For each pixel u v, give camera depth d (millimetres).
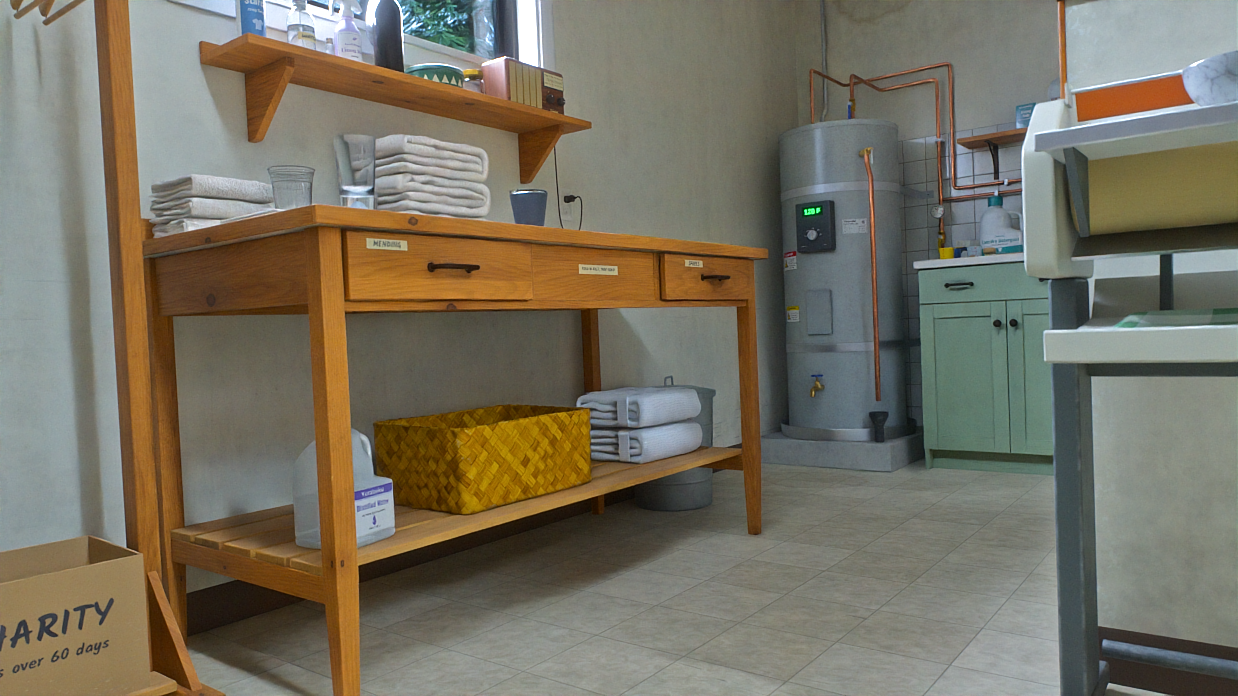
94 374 1821
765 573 2265
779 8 4416
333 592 1480
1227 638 1411
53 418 1759
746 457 2676
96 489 1821
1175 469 1444
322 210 1418
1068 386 1322
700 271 2402
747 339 2654
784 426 4051
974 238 4055
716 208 3880
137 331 1627
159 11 1941
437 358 2570
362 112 2371
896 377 3882
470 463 1889
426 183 2199
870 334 3816
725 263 2513
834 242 3805
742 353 2667
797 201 3923
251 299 1620
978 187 4032
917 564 2288
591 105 3175
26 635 1386
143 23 1913
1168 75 1176
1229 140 1085
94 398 1821
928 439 3656
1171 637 1459
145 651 1522
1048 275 1204
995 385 3479
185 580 1897
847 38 4386
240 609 2065
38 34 1749
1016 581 2109
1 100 1696
